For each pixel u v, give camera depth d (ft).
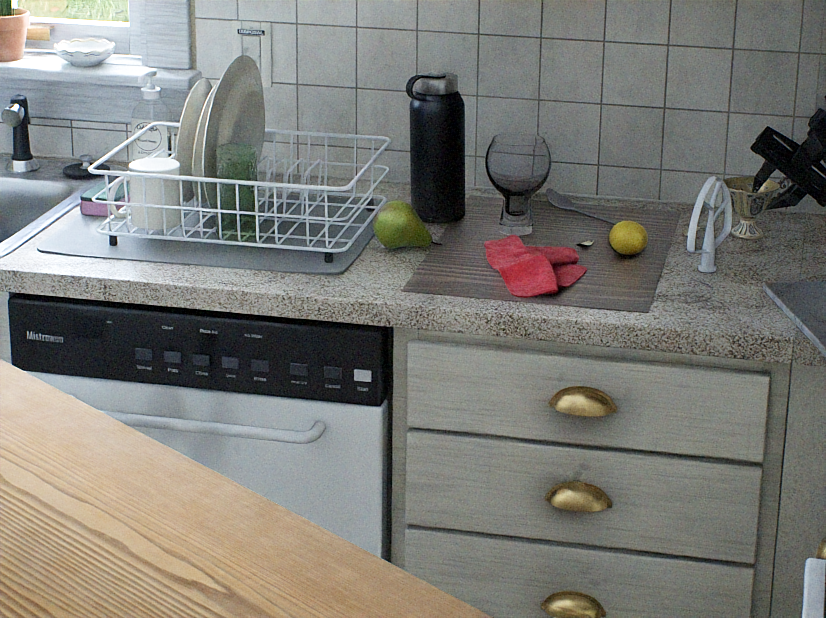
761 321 8.680
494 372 8.893
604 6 10.224
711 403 8.698
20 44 11.034
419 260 9.471
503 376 8.889
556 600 9.181
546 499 9.040
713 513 8.878
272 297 8.981
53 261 9.380
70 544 5.957
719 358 8.688
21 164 10.894
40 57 11.156
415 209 10.092
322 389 9.086
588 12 10.255
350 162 10.857
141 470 6.492
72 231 9.810
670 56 10.233
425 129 9.892
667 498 8.906
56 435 6.766
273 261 9.381
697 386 8.685
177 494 6.315
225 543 5.978
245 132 9.662
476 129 10.619
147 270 9.266
